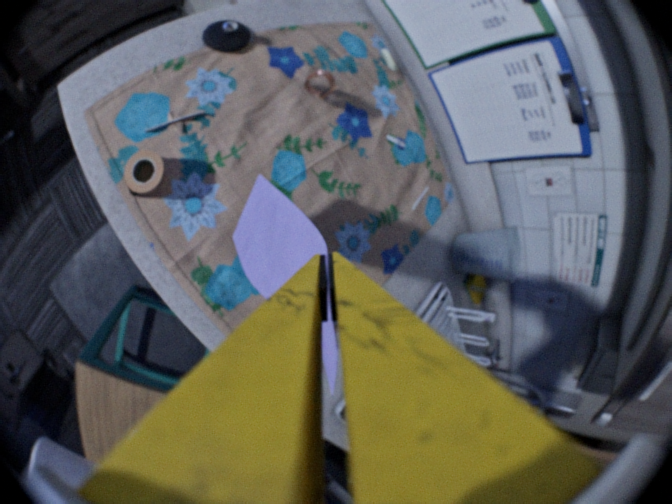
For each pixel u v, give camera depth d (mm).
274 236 165
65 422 502
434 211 506
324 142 341
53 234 589
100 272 761
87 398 240
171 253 240
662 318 79
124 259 834
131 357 844
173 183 234
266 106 287
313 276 73
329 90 299
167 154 225
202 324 266
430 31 337
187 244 250
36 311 509
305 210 334
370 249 405
